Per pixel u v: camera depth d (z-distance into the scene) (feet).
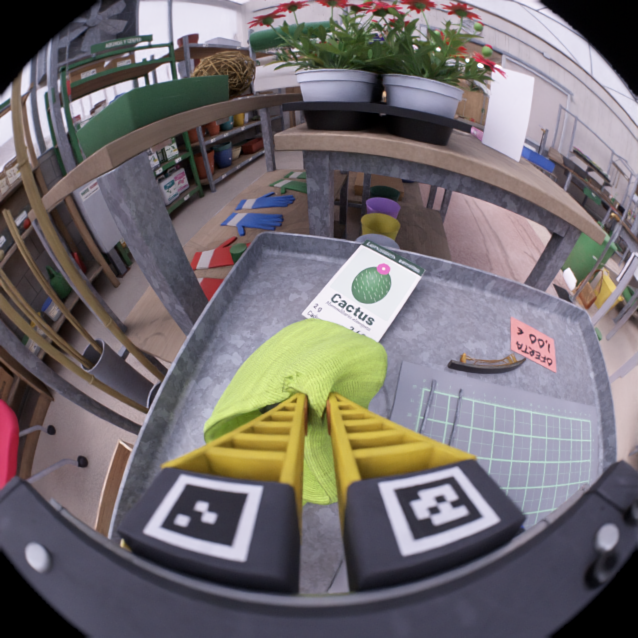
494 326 0.746
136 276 4.394
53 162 1.975
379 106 0.627
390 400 0.618
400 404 0.601
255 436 0.206
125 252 4.420
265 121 3.031
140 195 0.498
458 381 0.627
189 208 6.191
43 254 2.719
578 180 4.370
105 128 0.386
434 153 0.690
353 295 0.776
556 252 0.819
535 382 0.598
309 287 0.873
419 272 0.776
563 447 0.428
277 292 0.864
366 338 0.410
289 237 0.929
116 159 0.363
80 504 1.536
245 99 0.737
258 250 0.949
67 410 2.460
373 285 0.780
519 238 5.091
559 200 0.565
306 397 0.340
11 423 0.868
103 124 0.369
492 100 0.795
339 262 0.949
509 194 0.747
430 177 0.852
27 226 1.613
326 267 0.936
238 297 0.853
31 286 2.534
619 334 2.910
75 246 3.571
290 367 0.368
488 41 2.584
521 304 0.803
